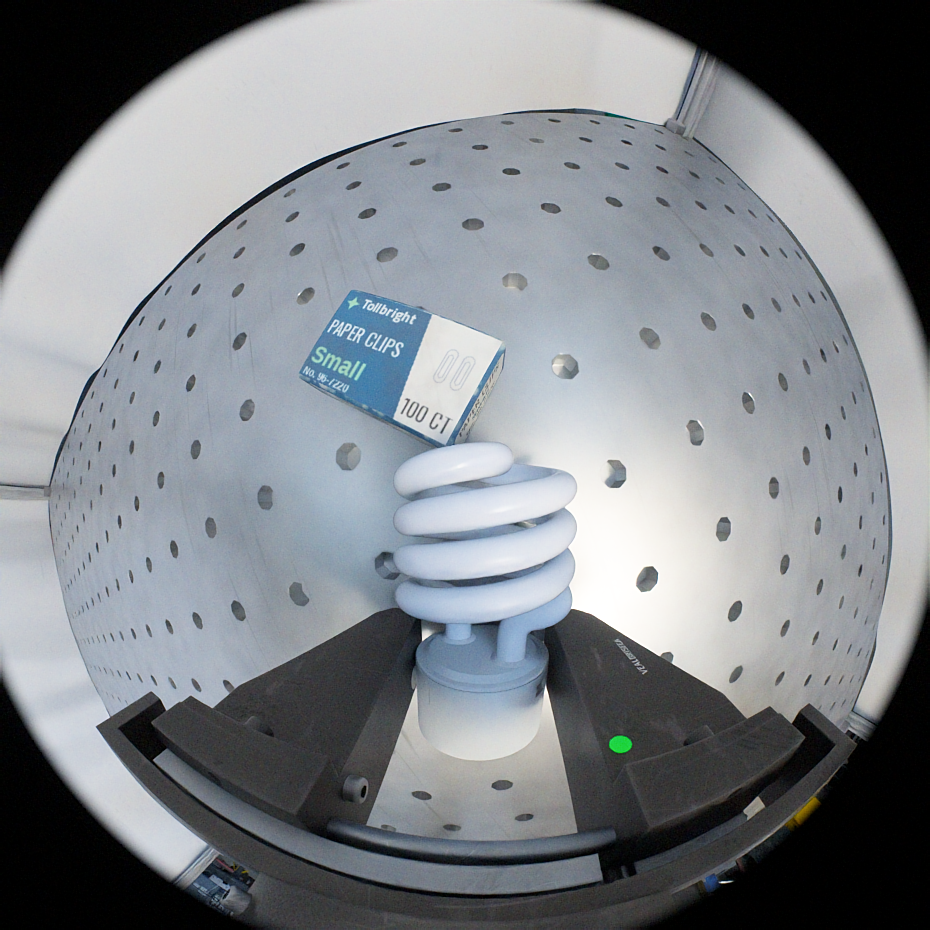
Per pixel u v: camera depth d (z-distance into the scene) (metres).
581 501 0.115
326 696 0.052
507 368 0.122
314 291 0.142
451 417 0.099
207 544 0.136
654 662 0.056
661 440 0.112
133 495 0.151
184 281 0.161
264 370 0.137
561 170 0.127
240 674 0.129
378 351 0.104
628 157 0.122
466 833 0.105
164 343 0.156
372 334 0.105
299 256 0.142
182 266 0.166
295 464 0.131
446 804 0.110
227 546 0.134
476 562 0.064
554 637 0.082
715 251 0.111
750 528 0.102
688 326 0.113
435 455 0.071
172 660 0.139
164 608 0.141
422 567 0.070
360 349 0.105
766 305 0.104
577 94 0.111
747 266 0.107
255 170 0.134
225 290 0.149
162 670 0.141
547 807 0.102
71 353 0.128
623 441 0.115
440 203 0.133
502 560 0.064
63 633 0.166
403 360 0.102
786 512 0.098
